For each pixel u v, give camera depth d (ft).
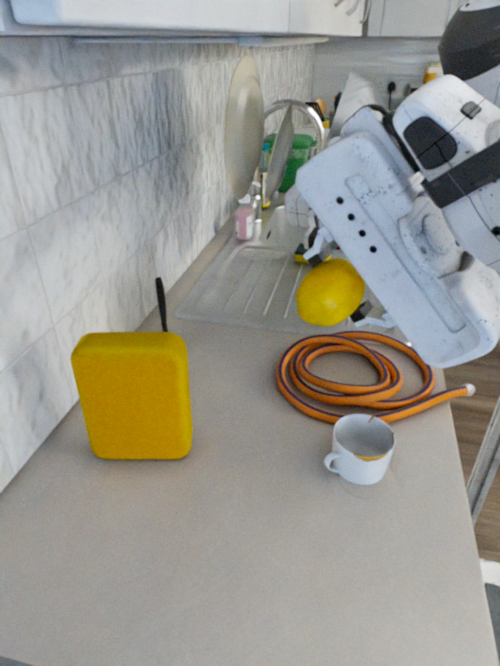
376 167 1.050
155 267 3.301
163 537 1.838
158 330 3.132
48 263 2.129
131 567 1.734
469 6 1.521
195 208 3.964
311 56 9.816
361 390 2.434
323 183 1.155
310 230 1.561
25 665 1.481
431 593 1.654
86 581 1.689
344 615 1.591
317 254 1.336
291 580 1.693
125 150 2.690
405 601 1.631
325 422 2.387
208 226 4.371
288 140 2.991
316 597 1.642
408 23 8.791
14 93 1.809
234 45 4.479
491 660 1.477
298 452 2.214
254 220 4.892
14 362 1.989
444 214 0.986
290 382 2.663
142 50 2.740
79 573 1.714
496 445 3.627
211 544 1.813
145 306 3.216
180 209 3.632
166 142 3.226
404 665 1.465
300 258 4.050
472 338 1.142
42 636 1.534
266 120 6.280
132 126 2.734
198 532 1.857
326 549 1.796
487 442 3.633
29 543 1.815
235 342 3.010
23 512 1.933
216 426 2.361
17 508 1.950
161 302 2.840
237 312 3.364
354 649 1.503
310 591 1.660
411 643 1.518
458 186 0.888
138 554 1.777
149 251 3.171
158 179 3.173
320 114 7.285
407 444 2.259
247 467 2.137
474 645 1.513
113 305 2.773
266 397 2.552
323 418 2.366
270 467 2.137
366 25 9.815
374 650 1.500
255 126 3.107
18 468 2.099
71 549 1.794
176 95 3.295
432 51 9.769
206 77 3.839
